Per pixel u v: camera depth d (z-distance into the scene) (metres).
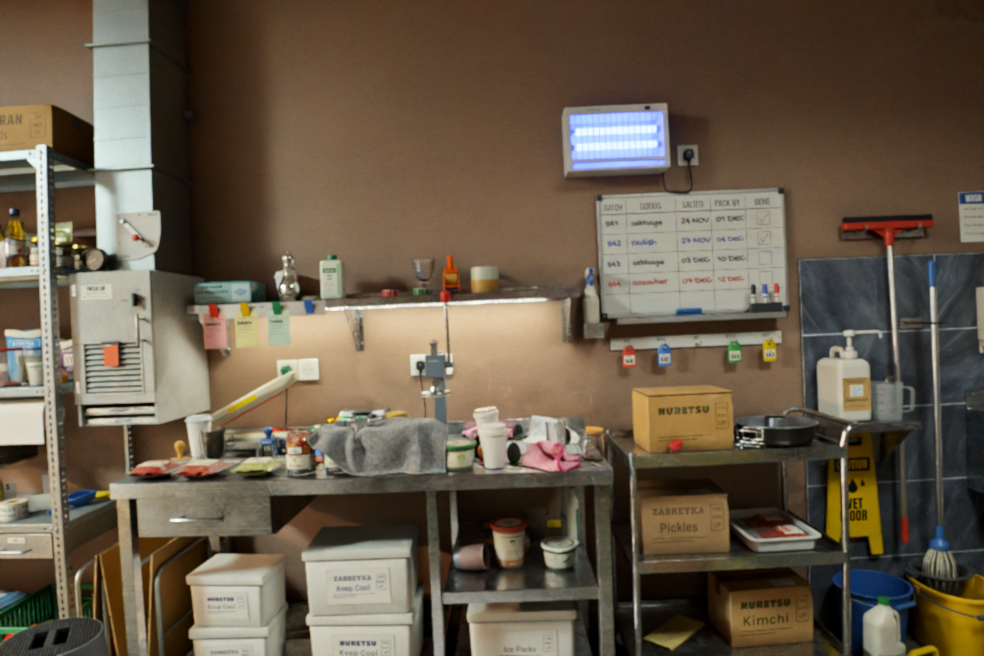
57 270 2.214
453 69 2.499
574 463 1.822
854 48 2.457
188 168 2.502
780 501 2.470
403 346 2.507
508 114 2.494
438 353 2.223
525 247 2.494
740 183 2.471
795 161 2.465
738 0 2.469
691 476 2.479
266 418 2.522
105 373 2.136
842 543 1.959
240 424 2.525
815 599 2.458
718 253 2.457
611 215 2.468
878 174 2.457
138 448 2.537
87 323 2.132
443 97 2.501
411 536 2.001
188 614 2.263
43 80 2.544
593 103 2.485
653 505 2.075
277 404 2.521
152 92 2.247
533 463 1.819
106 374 2.133
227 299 2.300
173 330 2.270
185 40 2.501
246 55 2.521
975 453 2.388
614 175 2.473
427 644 2.113
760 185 2.469
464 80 2.498
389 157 2.507
